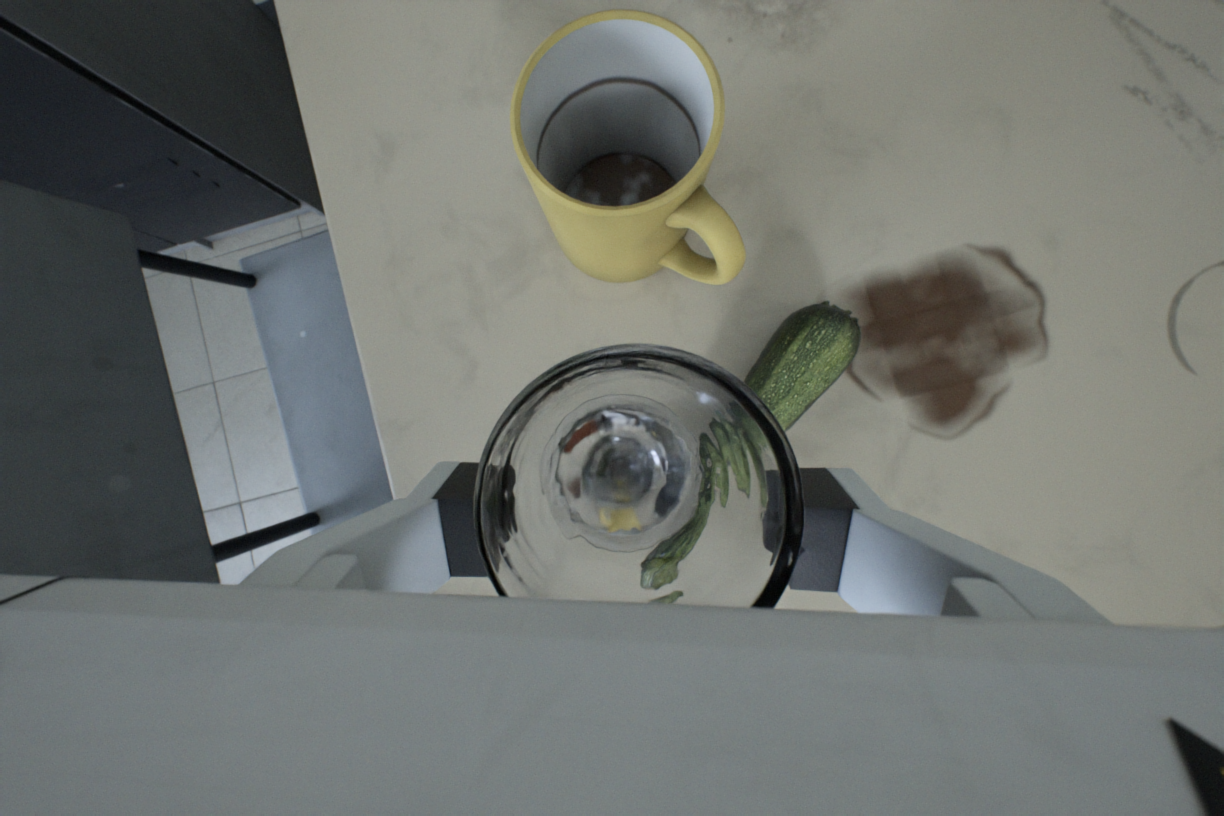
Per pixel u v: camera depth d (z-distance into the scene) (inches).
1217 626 9.04
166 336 42.59
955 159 9.72
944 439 9.53
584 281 10.23
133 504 15.18
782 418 8.61
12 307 13.85
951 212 9.68
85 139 26.63
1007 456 9.43
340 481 22.32
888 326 9.65
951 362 9.52
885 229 9.77
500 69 10.56
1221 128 9.34
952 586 2.19
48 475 13.50
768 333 9.88
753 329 9.91
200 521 16.90
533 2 10.55
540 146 7.87
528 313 10.30
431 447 10.36
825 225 9.87
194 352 42.32
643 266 9.09
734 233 6.83
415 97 10.69
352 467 22.30
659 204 6.38
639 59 7.23
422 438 10.39
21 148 26.14
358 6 10.88
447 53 10.67
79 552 13.62
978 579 2.23
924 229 9.71
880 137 9.85
